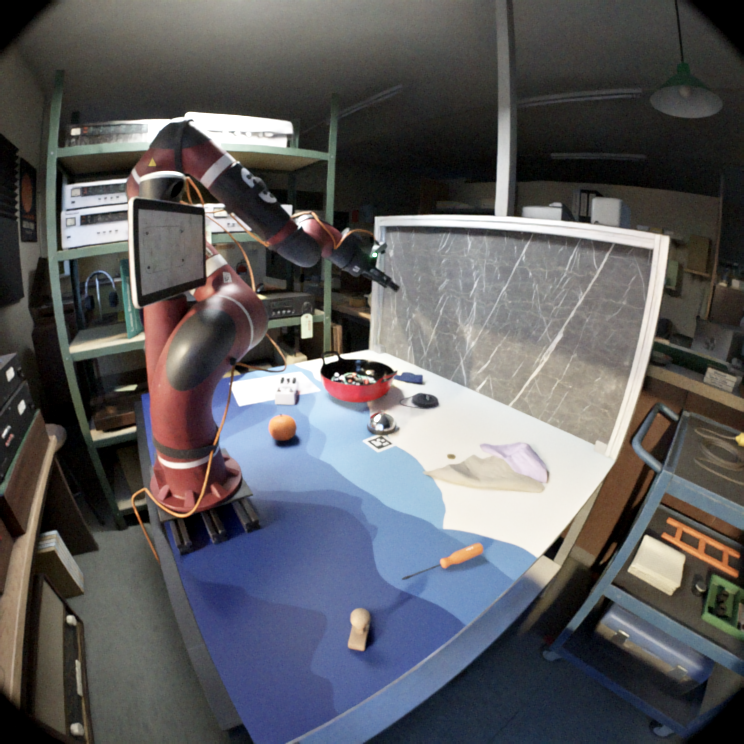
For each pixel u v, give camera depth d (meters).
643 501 0.999
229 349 0.561
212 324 0.530
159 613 0.948
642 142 2.388
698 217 1.968
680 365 0.931
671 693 0.498
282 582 0.506
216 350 0.535
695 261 1.974
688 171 2.605
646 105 1.691
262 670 0.351
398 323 1.585
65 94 1.566
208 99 2.431
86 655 0.687
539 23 1.198
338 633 0.424
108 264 3.697
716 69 0.932
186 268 0.565
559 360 0.998
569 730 0.584
